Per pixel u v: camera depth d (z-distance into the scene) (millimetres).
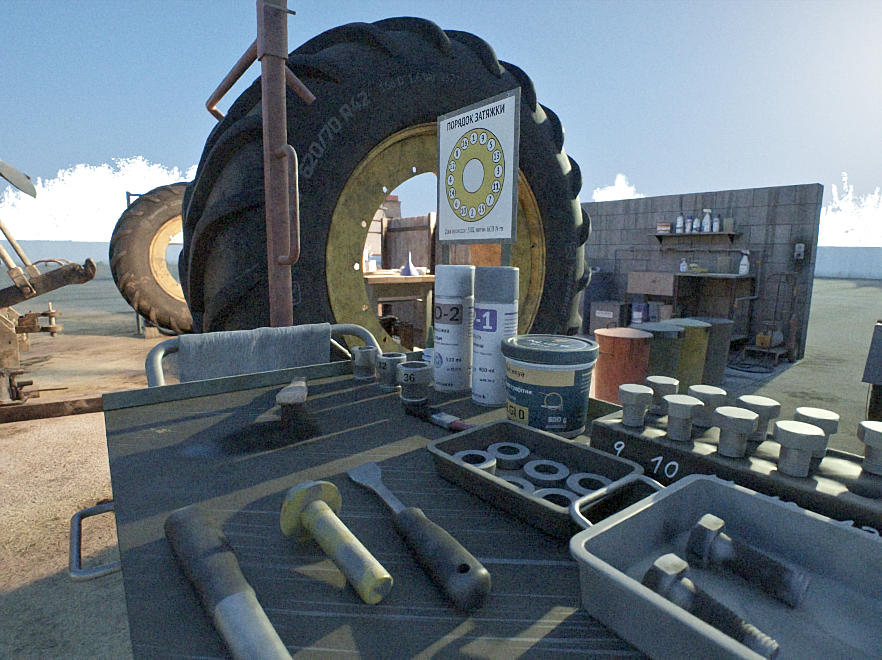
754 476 369
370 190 1711
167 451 508
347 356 1464
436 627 271
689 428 433
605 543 297
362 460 497
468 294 728
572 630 269
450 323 729
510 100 717
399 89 1611
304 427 589
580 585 308
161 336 5666
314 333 930
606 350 2978
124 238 5151
